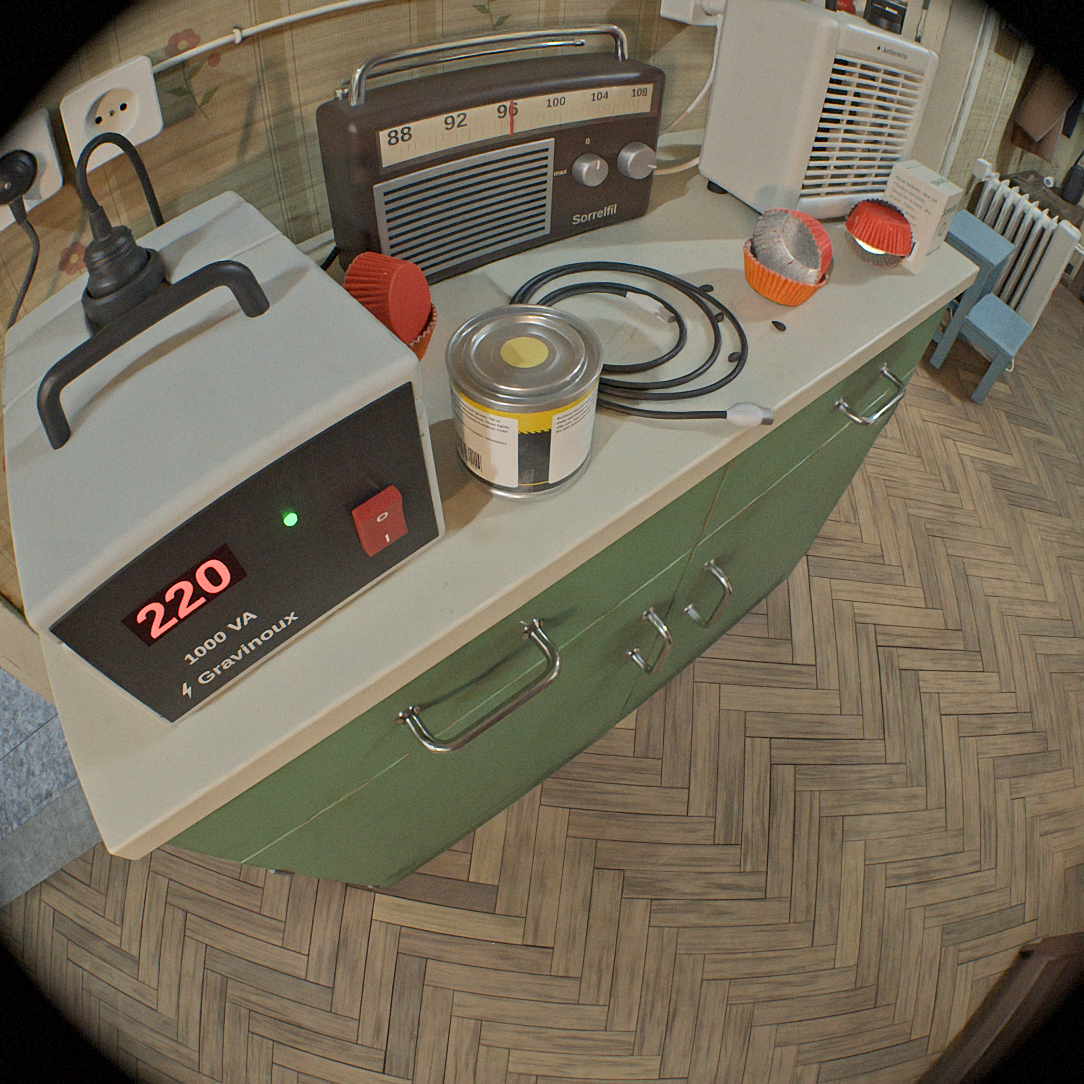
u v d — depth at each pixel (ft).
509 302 1.379
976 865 2.964
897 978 2.604
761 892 2.984
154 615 0.621
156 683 0.693
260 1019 2.371
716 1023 2.550
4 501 1.291
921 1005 2.467
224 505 0.609
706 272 1.499
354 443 0.697
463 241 1.340
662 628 1.864
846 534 4.300
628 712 3.198
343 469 0.713
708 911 2.933
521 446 0.960
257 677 0.886
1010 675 3.706
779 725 3.533
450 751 1.175
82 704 0.820
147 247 0.853
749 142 1.496
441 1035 2.476
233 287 0.665
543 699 1.832
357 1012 2.499
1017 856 2.957
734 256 1.559
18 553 0.516
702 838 3.166
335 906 2.838
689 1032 2.525
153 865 2.782
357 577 0.883
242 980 2.494
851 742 3.472
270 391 0.646
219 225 0.873
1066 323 6.735
